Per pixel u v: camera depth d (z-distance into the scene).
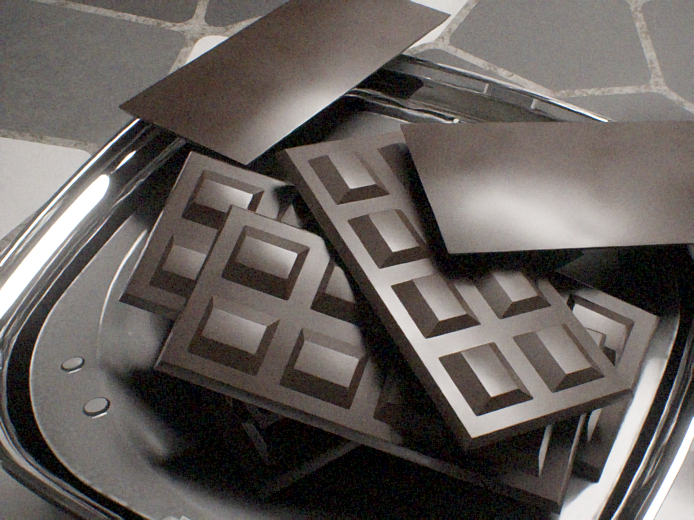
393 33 0.480
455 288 0.372
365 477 0.394
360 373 0.362
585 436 0.368
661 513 0.480
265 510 0.374
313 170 0.399
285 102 0.442
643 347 0.386
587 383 0.356
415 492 0.387
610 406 0.375
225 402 0.399
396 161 0.409
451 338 0.357
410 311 0.361
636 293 0.420
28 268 0.417
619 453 0.374
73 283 0.426
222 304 0.368
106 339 0.410
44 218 0.425
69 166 0.627
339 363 0.360
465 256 0.385
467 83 0.479
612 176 0.410
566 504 0.361
